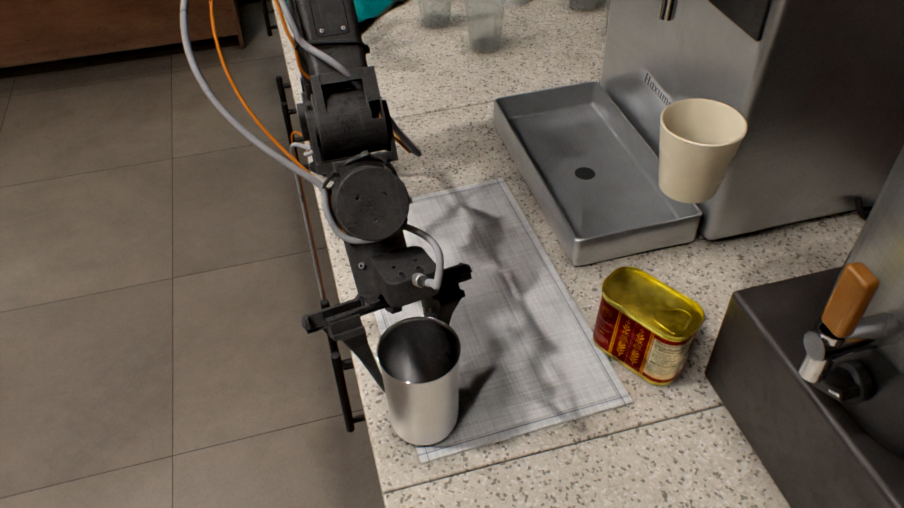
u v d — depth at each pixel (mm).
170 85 2932
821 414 596
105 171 2539
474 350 803
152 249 2253
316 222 2324
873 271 538
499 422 737
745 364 690
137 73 3003
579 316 834
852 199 929
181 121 2748
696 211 899
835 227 934
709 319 831
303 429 1784
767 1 707
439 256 606
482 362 791
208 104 2827
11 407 1853
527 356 795
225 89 2902
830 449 594
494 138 1090
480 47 1285
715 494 681
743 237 925
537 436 729
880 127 853
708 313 837
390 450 721
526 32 1319
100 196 2442
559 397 757
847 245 911
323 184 652
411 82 1208
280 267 2183
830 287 688
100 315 2065
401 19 1366
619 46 1033
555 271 886
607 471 700
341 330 675
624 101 1052
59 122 2760
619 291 753
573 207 964
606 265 896
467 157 1059
